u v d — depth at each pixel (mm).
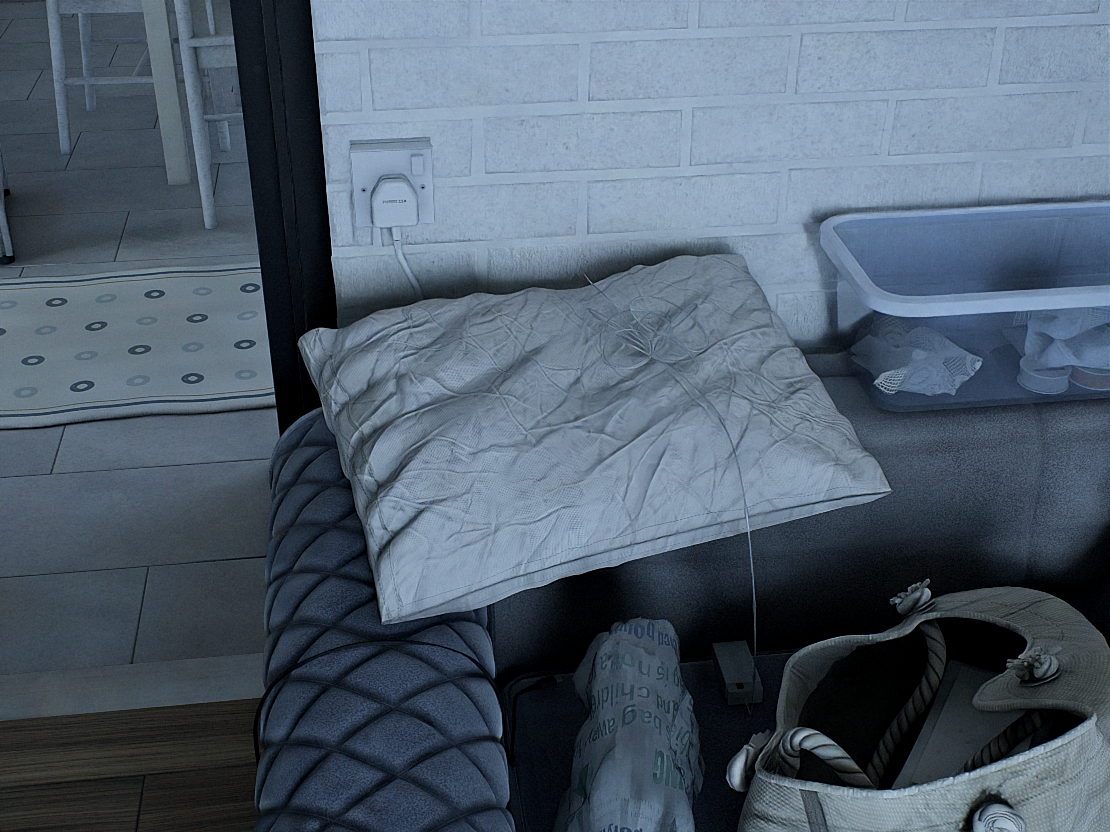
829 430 1370
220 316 3102
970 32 1546
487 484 1288
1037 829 1012
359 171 1496
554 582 1527
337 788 1124
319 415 1621
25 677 2109
